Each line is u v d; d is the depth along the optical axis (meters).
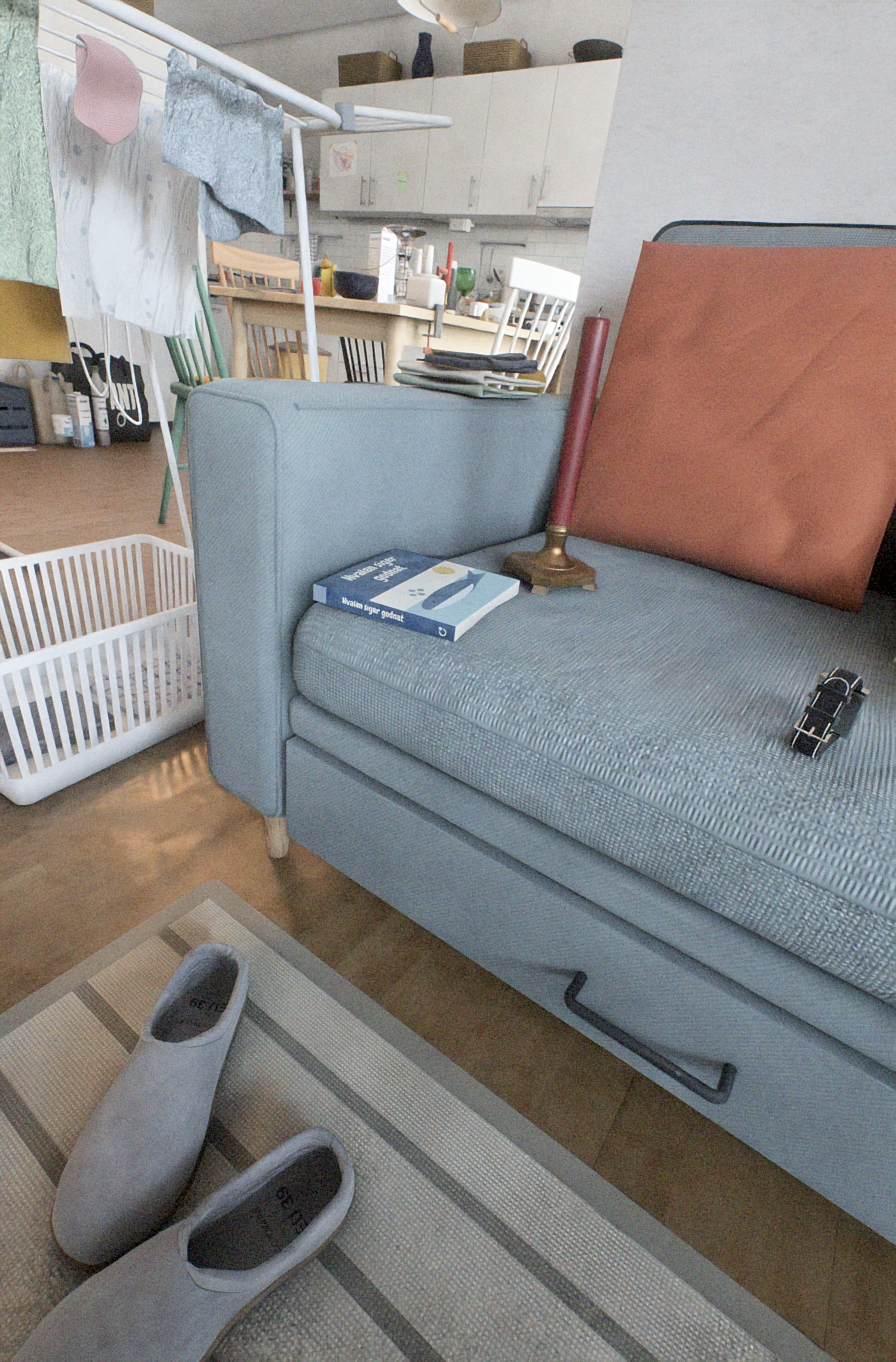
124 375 3.246
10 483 2.407
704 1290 0.516
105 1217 0.473
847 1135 0.448
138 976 0.696
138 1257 0.441
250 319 2.187
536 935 0.564
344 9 4.331
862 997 0.419
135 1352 0.402
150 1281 0.426
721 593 0.755
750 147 0.995
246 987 0.666
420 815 0.606
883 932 0.372
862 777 0.422
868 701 0.551
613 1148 0.604
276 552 0.594
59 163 0.803
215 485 0.602
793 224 0.849
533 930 0.564
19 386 3.053
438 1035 0.684
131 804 0.943
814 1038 0.444
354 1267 0.500
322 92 4.473
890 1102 0.421
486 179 4.029
